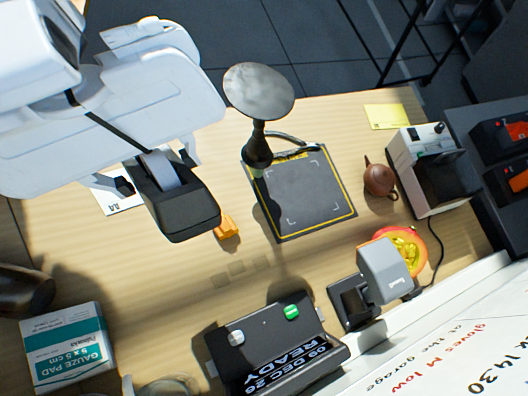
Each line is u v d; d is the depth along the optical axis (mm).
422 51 2277
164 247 549
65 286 482
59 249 490
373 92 847
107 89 246
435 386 284
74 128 255
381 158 800
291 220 656
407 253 676
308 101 753
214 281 568
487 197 930
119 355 487
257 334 545
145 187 315
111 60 246
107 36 240
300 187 684
